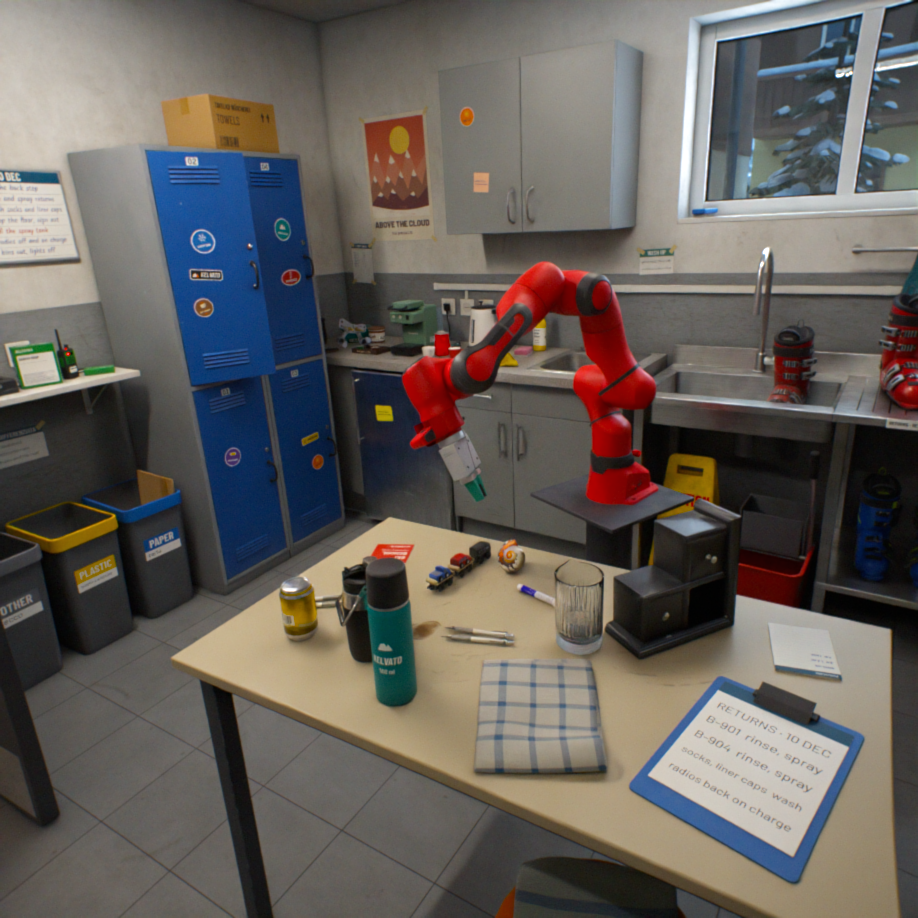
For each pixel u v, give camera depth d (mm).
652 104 2806
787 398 2480
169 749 2110
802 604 2720
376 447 3377
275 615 1436
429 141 3392
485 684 1187
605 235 3067
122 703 2324
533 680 1189
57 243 2604
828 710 1108
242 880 1515
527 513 3053
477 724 1104
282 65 3385
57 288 2639
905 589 2384
